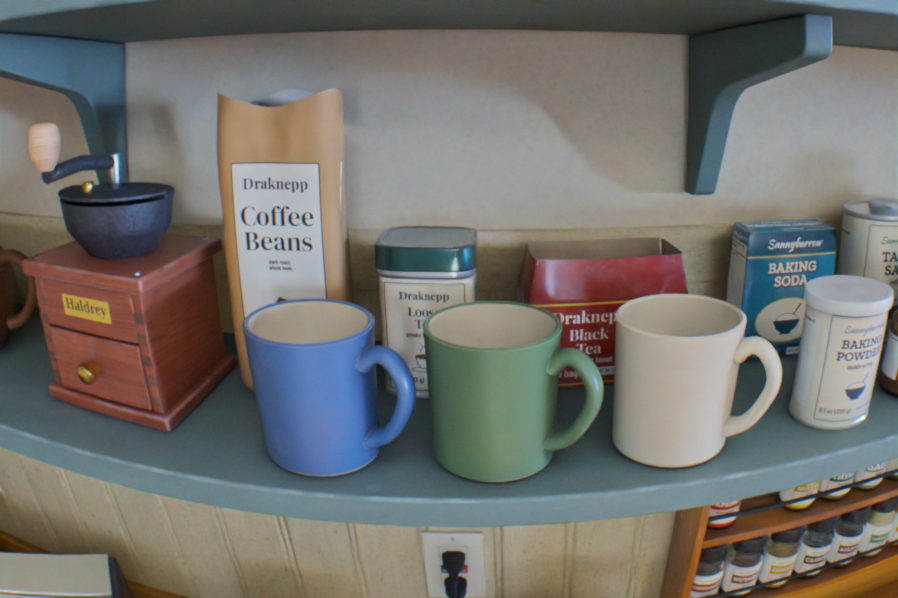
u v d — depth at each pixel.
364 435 0.361
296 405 0.336
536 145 0.584
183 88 0.550
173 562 0.593
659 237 0.556
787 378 0.483
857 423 0.388
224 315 0.571
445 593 0.618
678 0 0.346
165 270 0.389
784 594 0.595
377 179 0.575
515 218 0.589
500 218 0.588
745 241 0.522
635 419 0.372
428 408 0.453
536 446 0.360
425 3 0.376
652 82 0.588
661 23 0.481
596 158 0.590
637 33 0.583
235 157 0.430
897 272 0.506
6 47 0.338
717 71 0.512
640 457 0.371
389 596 0.618
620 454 0.388
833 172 0.615
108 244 0.382
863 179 0.619
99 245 0.380
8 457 0.560
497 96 0.578
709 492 0.350
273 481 0.334
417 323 0.464
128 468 0.317
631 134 0.591
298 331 0.407
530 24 0.515
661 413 0.361
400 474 0.360
